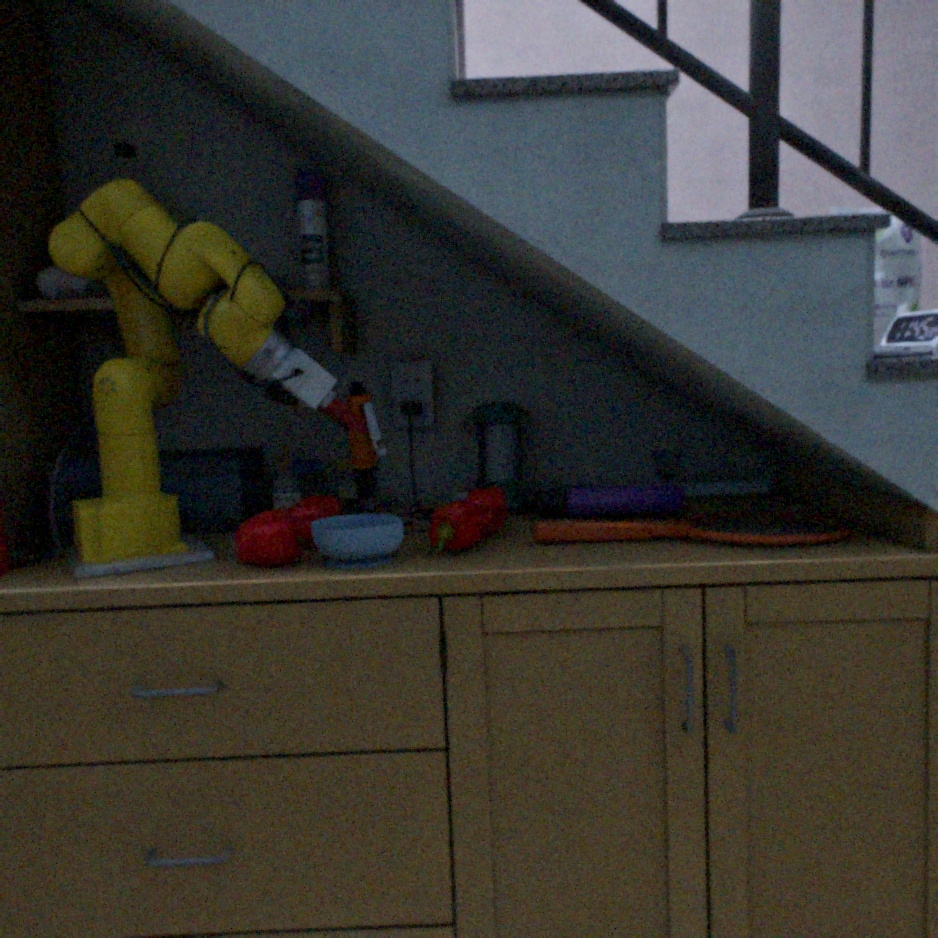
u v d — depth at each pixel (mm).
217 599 1155
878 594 1155
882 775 1188
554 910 1212
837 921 1212
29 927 1212
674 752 1181
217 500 1511
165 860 1166
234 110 1640
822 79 1922
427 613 1160
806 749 1185
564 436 1707
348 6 1082
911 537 1202
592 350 1688
